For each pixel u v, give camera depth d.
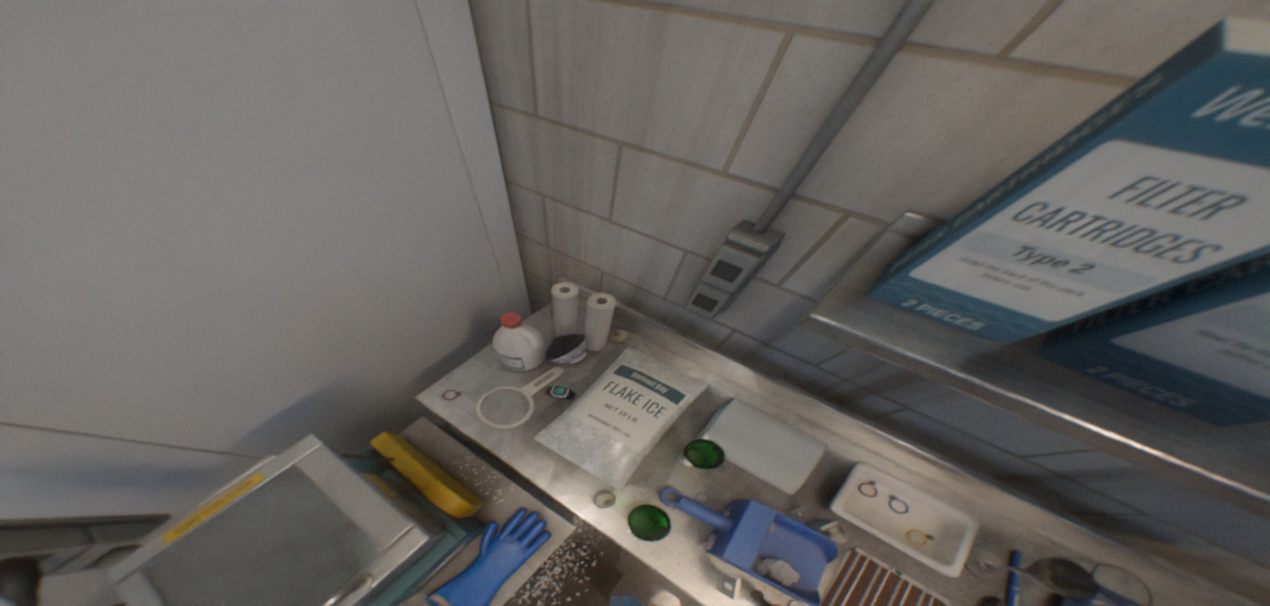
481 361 1.004
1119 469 0.608
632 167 0.677
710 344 0.999
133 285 0.531
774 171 0.539
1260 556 0.590
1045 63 0.330
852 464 0.830
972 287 0.366
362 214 0.701
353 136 0.595
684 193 0.658
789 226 0.594
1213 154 0.227
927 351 0.394
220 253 0.580
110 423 0.645
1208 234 0.255
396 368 1.134
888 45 0.357
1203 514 0.587
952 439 0.769
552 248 1.065
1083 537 0.682
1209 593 0.619
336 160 0.603
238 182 0.532
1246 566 0.618
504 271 1.178
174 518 0.459
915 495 0.761
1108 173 0.257
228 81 0.454
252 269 0.630
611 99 0.593
